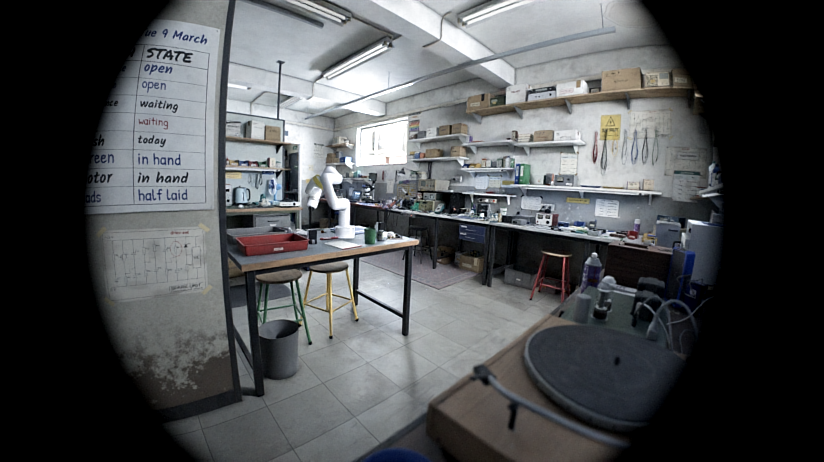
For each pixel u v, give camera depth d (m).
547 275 3.448
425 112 4.793
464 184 4.291
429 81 4.281
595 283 0.883
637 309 0.572
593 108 2.951
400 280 3.418
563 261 2.763
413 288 3.169
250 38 2.949
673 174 2.436
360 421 1.299
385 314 2.498
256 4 2.245
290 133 6.289
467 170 3.992
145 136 0.963
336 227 2.025
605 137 2.886
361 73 4.061
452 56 2.883
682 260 0.808
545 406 0.346
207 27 1.048
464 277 3.629
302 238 1.682
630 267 1.006
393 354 1.897
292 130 6.312
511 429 0.309
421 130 4.882
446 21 2.571
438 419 0.344
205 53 1.065
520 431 0.305
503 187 3.830
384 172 5.677
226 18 1.102
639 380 0.351
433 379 1.651
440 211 3.925
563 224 3.033
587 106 2.995
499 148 3.841
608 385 0.349
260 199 3.308
